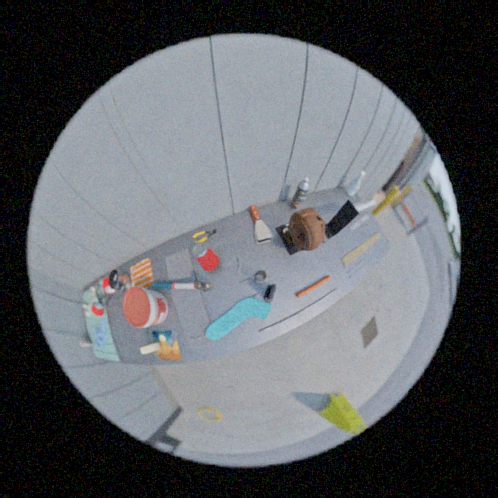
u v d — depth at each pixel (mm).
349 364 935
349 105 186
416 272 1237
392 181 1713
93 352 338
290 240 577
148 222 504
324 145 435
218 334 485
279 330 494
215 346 474
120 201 333
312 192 804
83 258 382
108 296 541
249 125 304
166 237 660
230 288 572
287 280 576
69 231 215
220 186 518
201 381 998
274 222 692
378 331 1035
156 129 205
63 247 216
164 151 282
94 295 532
